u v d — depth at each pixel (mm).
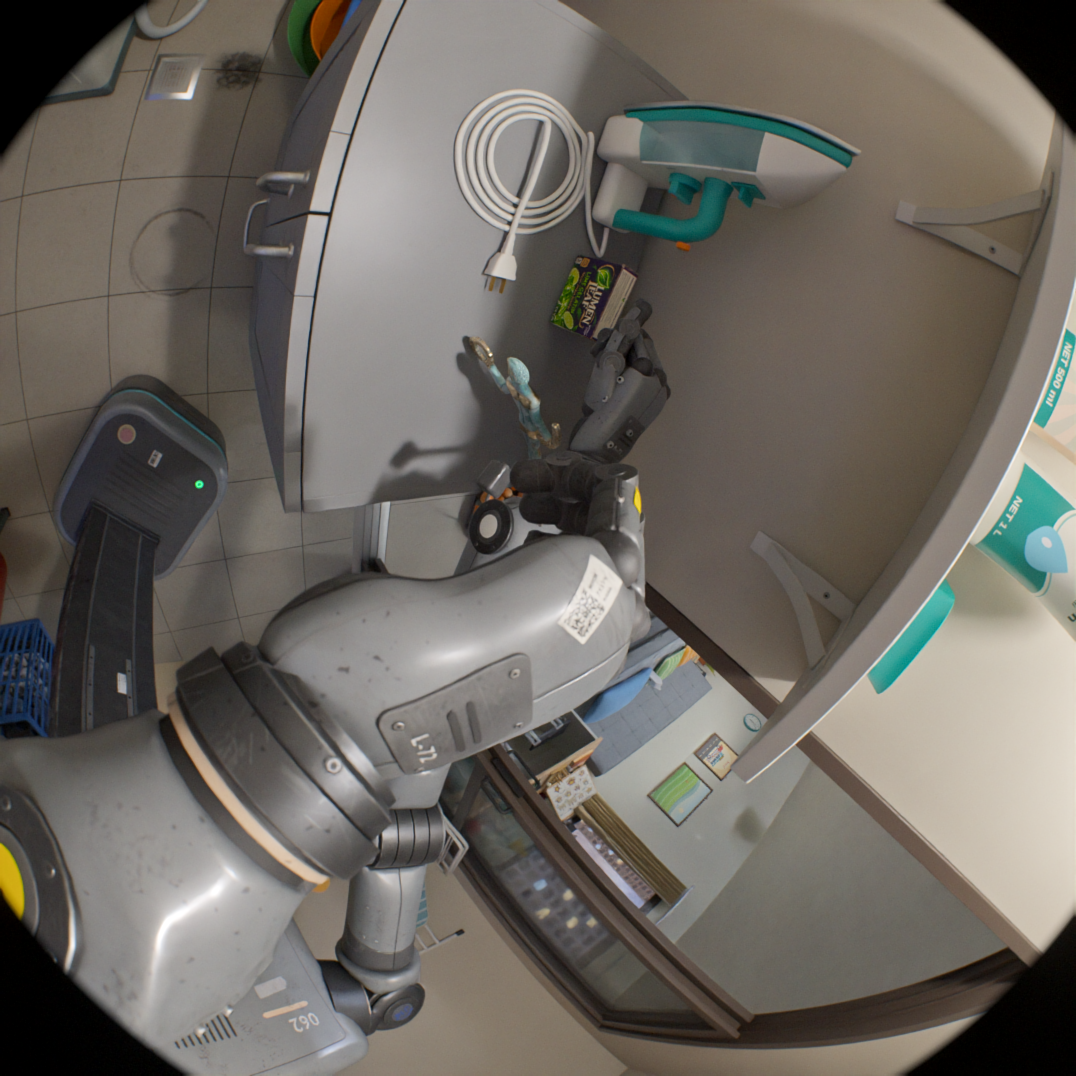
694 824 3103
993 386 175
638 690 3488
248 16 334
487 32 204
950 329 248
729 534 473
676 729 4024
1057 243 75
